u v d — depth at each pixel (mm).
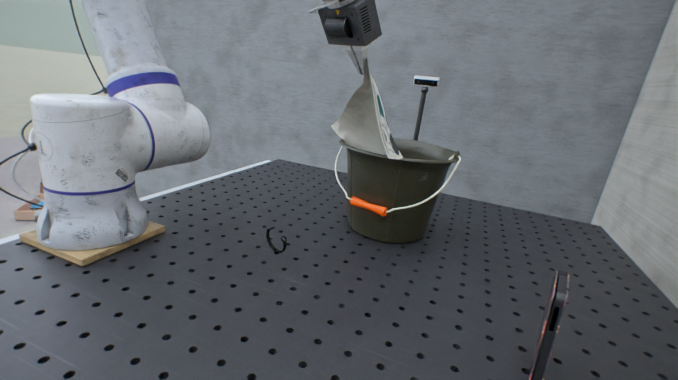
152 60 806
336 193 1245
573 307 705
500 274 803
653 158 1334
